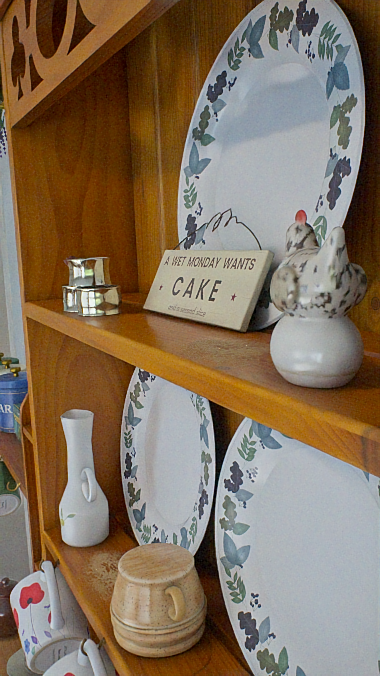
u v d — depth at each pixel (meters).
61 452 0.849
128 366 0.875
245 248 0.544
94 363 0.853
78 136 0.805
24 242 0.793
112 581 0.715
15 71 0.736
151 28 0.737
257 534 0.587
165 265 0.629
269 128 0.520
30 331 0.810
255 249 0.530
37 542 1.069
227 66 0.562
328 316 0.294
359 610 0.469
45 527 0.852
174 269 0.607
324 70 0.441
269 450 0.567
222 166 0.589
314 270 0.287
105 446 0.875
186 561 0.606
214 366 0.361
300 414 0.277
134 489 0.838
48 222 0.802
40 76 0.659
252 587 0.580
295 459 0.544
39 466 0.838
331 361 0.288
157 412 0.813
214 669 0.565
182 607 0.559
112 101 0.819
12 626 1.703
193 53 0.652
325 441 0.263
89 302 0.612
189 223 0.615
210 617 0.642
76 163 0.809
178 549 0.629
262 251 0.482
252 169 0.541
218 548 0.619
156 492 0.803
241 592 0.587
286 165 0.495
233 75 0.556
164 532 0.754
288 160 0.493
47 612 0.760
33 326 0.811
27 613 0.767
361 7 0.430
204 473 0.666
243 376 0.333
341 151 0.416
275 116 0.513
